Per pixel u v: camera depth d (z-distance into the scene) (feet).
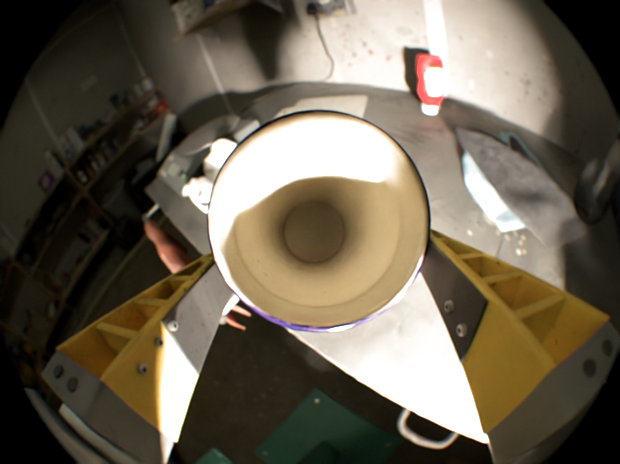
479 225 0.942
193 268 0.271
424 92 1.460
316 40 2.062
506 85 1.196
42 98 2.377
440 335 0.725
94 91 4.136
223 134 1.695
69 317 5.082
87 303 5.254
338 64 2.200
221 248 0.266
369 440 2.400
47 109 2.793
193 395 3.295
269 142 0.293
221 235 0.273
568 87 0.675
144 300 0.192
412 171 0.266
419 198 0.271
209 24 2.386
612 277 0.431
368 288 0.332
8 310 2.358
